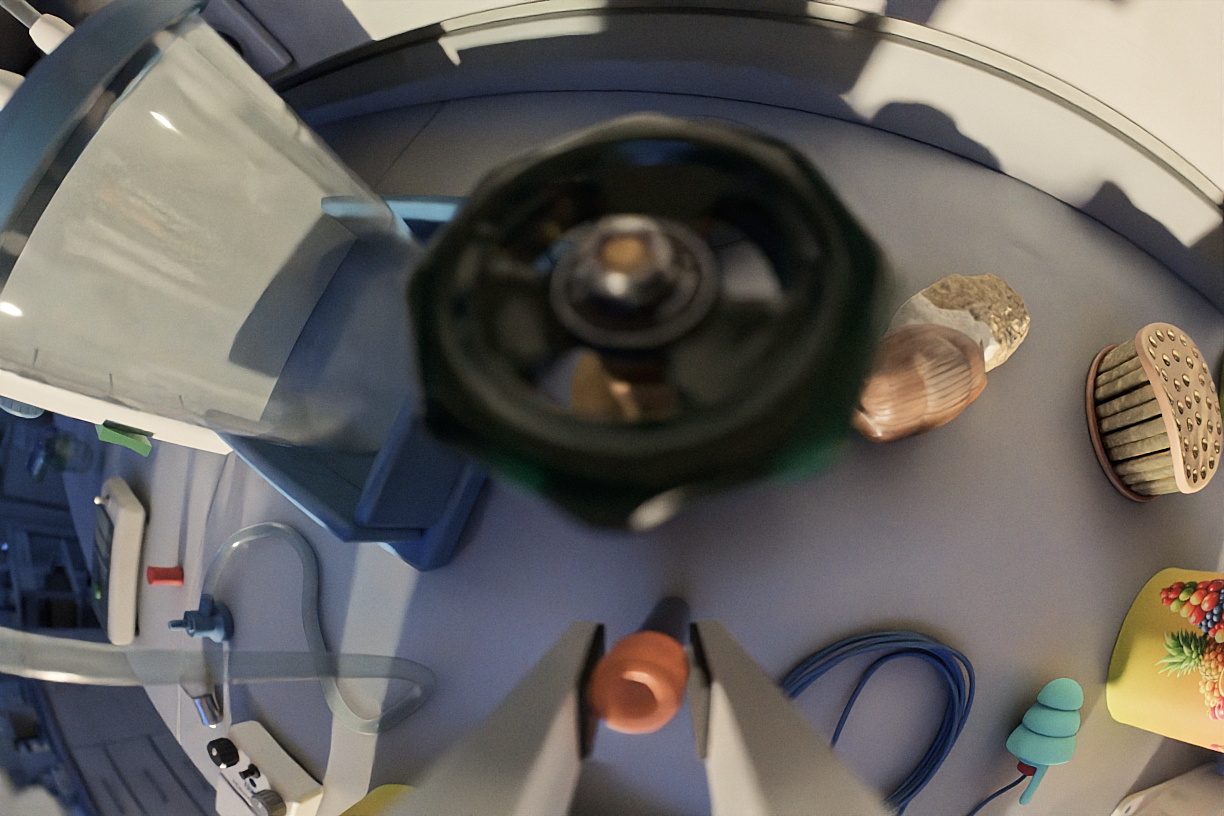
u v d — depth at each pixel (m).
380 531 0.123
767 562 0.135
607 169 0.053
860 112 0.160
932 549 0.120
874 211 0.156
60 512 1.736
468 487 0.151
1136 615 0.074
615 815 0.119
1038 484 0.111
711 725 0.060
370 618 0.166
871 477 0.132
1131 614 0.077
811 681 0.112
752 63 0.160
